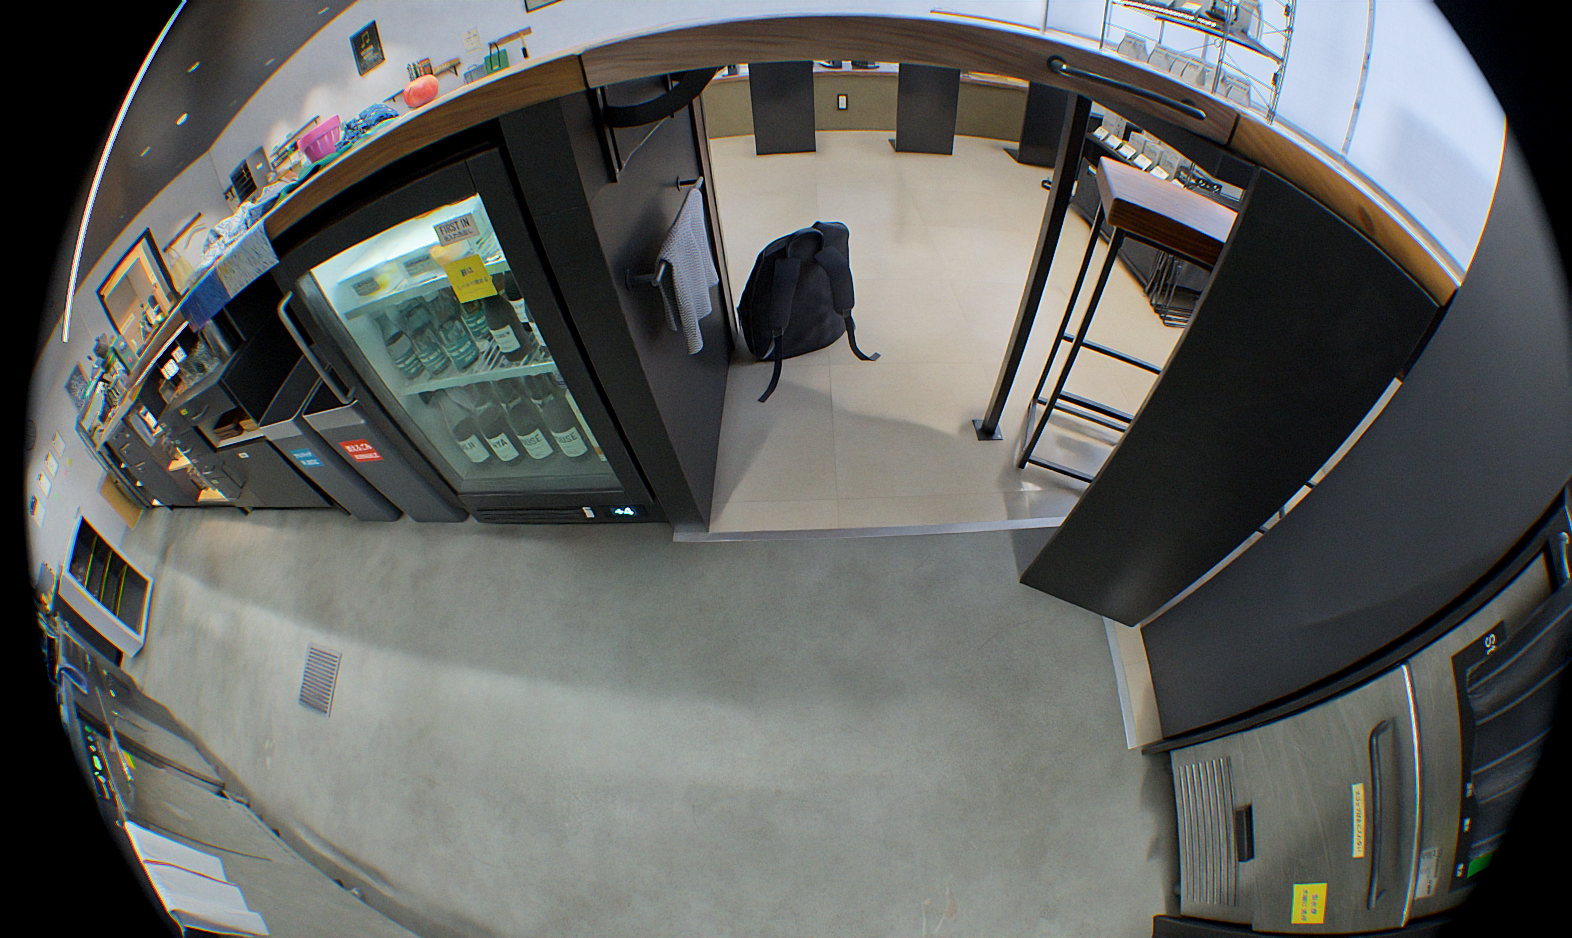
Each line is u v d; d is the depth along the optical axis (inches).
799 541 42.39
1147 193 23.92
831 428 49.60
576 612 38.90
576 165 16.93
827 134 110.03
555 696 34.50
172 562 39.12
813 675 35.64
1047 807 28.15
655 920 24.28
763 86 86.08
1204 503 22.88
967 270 66.76
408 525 44.44
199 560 40.16
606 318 24.08
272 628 35.29
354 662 34.50
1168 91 9.86
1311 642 16.38
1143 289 64.23
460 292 21.45
